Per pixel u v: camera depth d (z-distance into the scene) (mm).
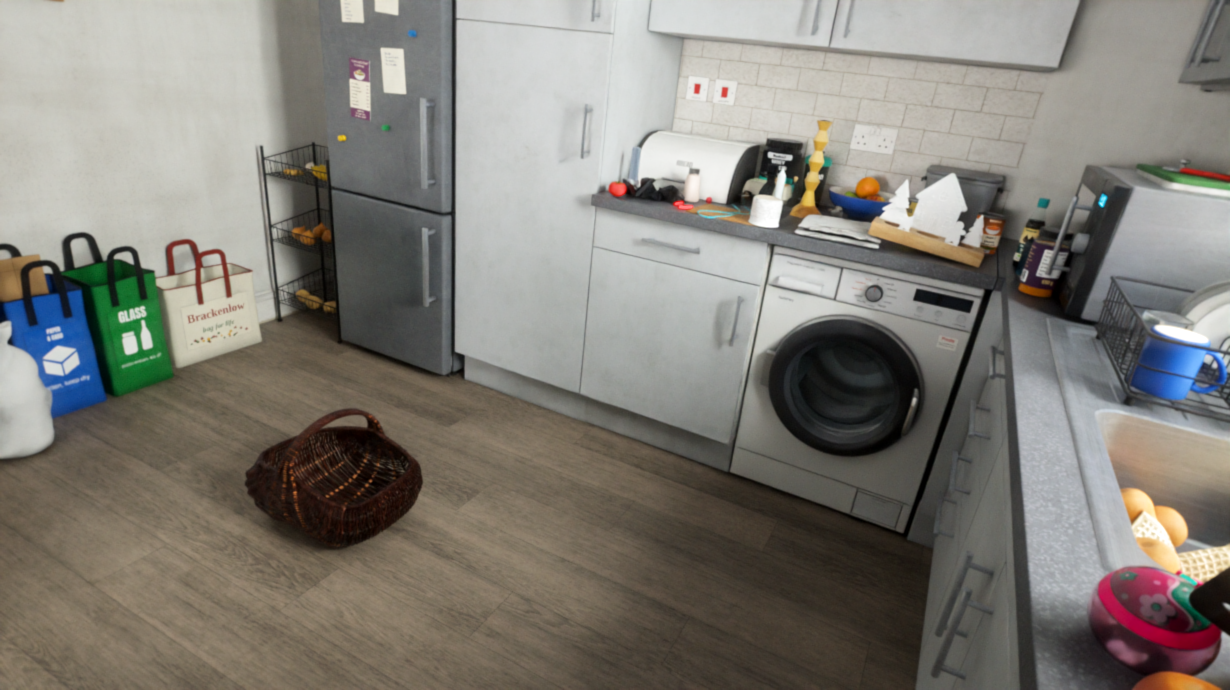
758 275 2083
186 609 1638
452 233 2626
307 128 3173
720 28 2146
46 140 2301
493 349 2682
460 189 2508
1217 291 1162
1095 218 1420
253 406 2522
